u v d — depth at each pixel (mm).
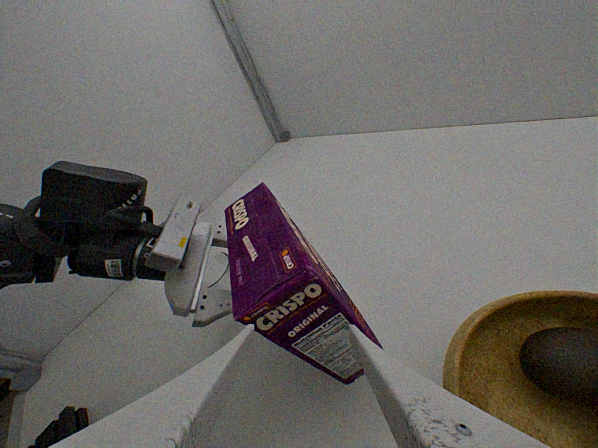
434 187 486
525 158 447
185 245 206
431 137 619
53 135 531
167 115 703
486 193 425
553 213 352
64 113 538
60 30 509
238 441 301
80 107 556
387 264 400
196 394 62
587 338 196
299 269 136
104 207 201
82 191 193
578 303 231
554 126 477
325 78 729
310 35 658
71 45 526
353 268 421
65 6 508
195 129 775
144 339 499
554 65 438
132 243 225
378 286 378
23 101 489
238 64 846
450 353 231
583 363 184
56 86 520
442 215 428
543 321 247
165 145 715
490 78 504
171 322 504
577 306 234
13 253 172
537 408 219
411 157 590
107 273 219
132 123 640
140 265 227
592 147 407
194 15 706
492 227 374
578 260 298
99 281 653
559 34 408
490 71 496
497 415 223
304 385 318
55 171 179
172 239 201
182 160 763
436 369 276
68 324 619
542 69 450
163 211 748
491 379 240
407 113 661
